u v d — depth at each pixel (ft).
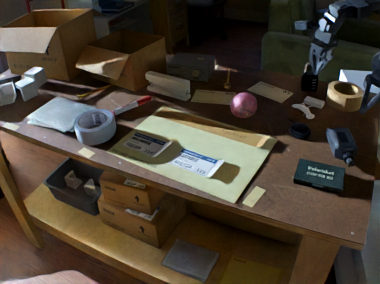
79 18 4.059
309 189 2.475
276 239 4.419
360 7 2.968
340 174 2.500
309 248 2.472
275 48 7.383
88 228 4.882
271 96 3.550
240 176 2.628
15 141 8.131
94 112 3.223
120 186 4.285
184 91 3.493
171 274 4.225
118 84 3.901
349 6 3.020
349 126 3.065
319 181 2.461
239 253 4.424
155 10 10.617
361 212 2.248
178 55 4.054
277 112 3.310
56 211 5.166
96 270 5.177
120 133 3.178
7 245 5.554
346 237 2.095
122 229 4.757
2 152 7.131
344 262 4.449
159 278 4.183
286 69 7.532
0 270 5.110
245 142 2.954
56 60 4.030
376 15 10.799
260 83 3.783
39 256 5.385
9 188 4.663
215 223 4.863
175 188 2.578
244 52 11.482
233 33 12.996
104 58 3.684
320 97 3.497
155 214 4.411
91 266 5.239
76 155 2.976
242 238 4.618
